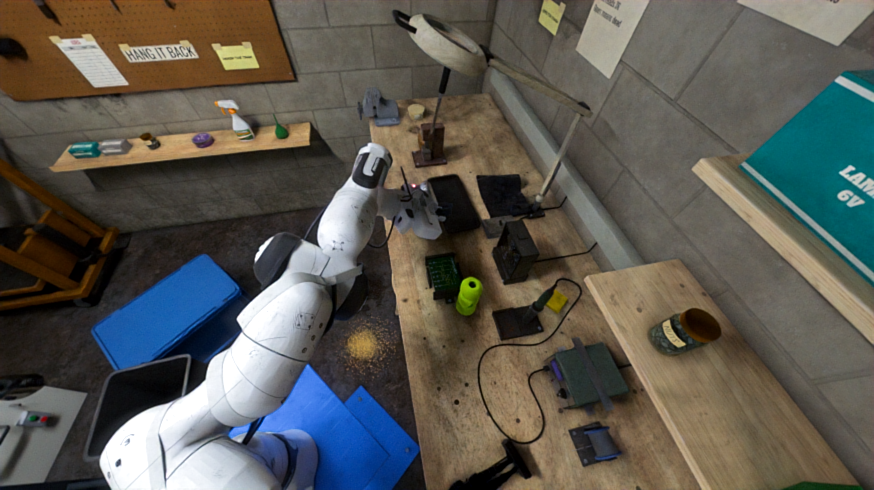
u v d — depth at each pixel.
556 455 0.714
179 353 1.470
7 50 1.158
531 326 0.890
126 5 1.172
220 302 1.519
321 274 0.521
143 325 1.435
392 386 1.608
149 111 1.525
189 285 1.568
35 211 1.842
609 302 0.662
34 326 1.721
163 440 0.364
